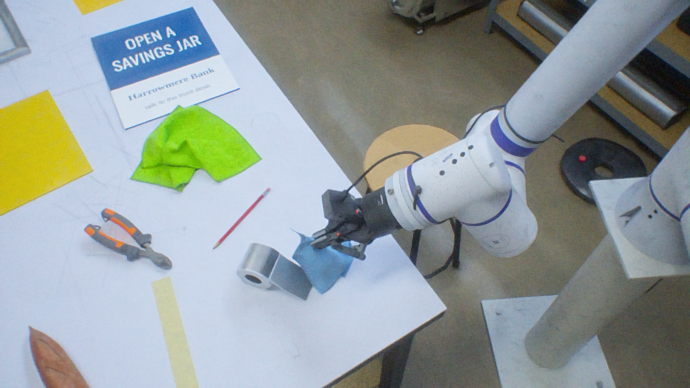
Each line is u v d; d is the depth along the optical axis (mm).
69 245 1040
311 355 910
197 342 927
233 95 1266
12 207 1089
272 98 1259
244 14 2861
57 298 978
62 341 932
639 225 1062
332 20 2823
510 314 1870
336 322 943
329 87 2540
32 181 1126
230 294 976
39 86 1291
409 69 2602
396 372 1328
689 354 1798
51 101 1258
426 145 1530
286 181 1120
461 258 2011
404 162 1496
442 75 2574
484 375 1765
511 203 800
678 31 1973
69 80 1302
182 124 1208
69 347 926
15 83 1298
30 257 1027
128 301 972
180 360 908
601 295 1303
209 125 1207
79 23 1424
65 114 1238
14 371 904
